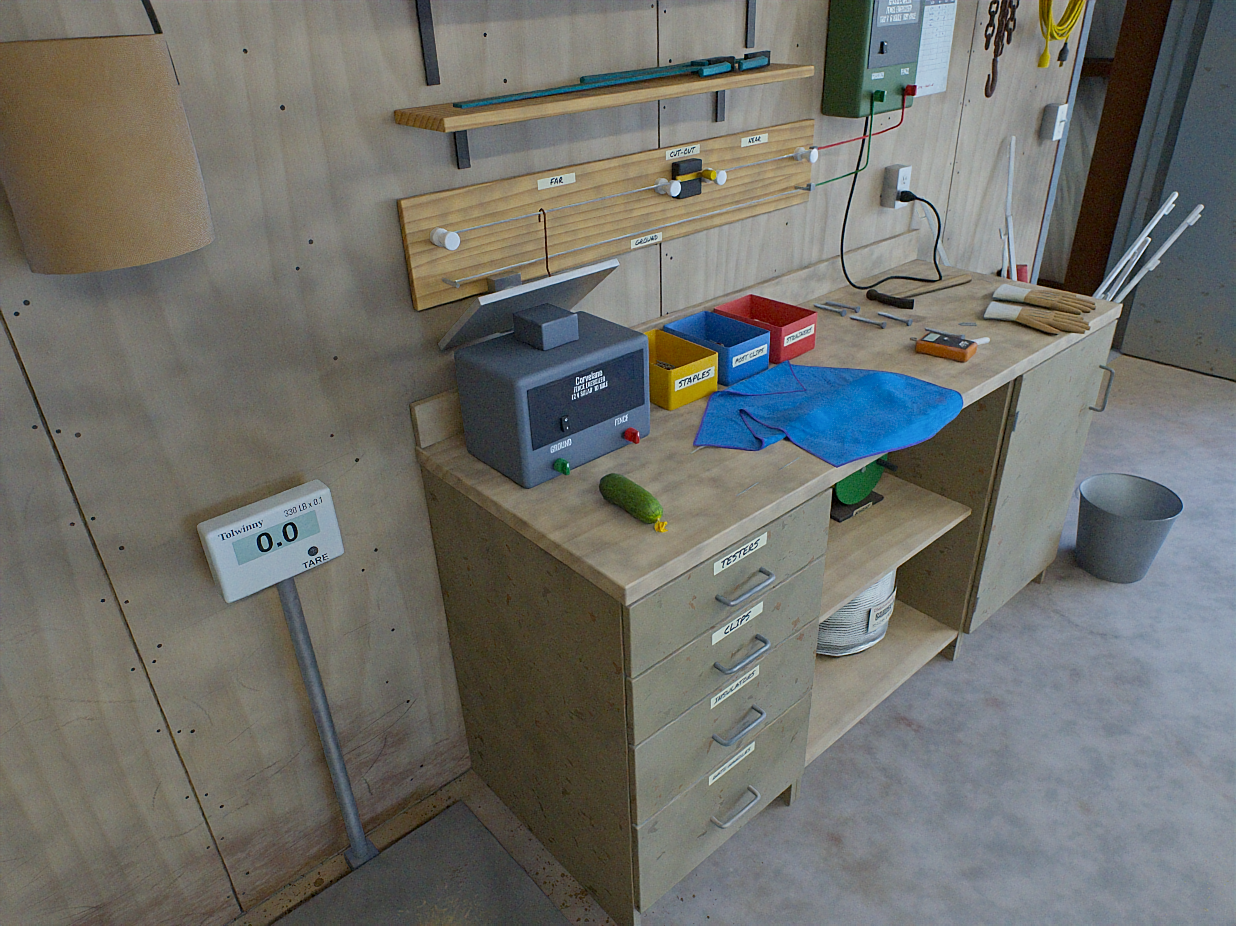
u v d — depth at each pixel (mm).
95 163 1050
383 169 1446
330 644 1716
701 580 1394
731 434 1670
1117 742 2127
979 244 2897
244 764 1682
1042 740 2140
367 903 1734
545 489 1519
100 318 1246
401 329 1574
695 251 2008
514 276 1639
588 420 1545
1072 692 2276
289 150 1336
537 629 1556
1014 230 3029
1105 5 4320
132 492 1361
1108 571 2653
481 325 1529
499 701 1822
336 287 1464
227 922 1792
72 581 1349
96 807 1509
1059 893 1790
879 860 1870
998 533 2218
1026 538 2376
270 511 1416
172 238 1139
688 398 1789
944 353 1950
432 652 1906
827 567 1977
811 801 2008
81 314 1228
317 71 1322
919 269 2531
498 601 1644
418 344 1608
